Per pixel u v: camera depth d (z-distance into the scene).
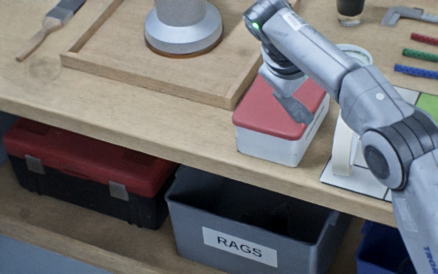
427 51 1.636
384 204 1.380
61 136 2.123
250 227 1.860
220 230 1.922
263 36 1.047
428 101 1.535
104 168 2.046
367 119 0.912
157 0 1.624
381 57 1.632
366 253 1.864
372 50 1.648
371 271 1.789
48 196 2.232
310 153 1.468
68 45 1.666
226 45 1.676
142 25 1.737
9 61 1.690
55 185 2.178
